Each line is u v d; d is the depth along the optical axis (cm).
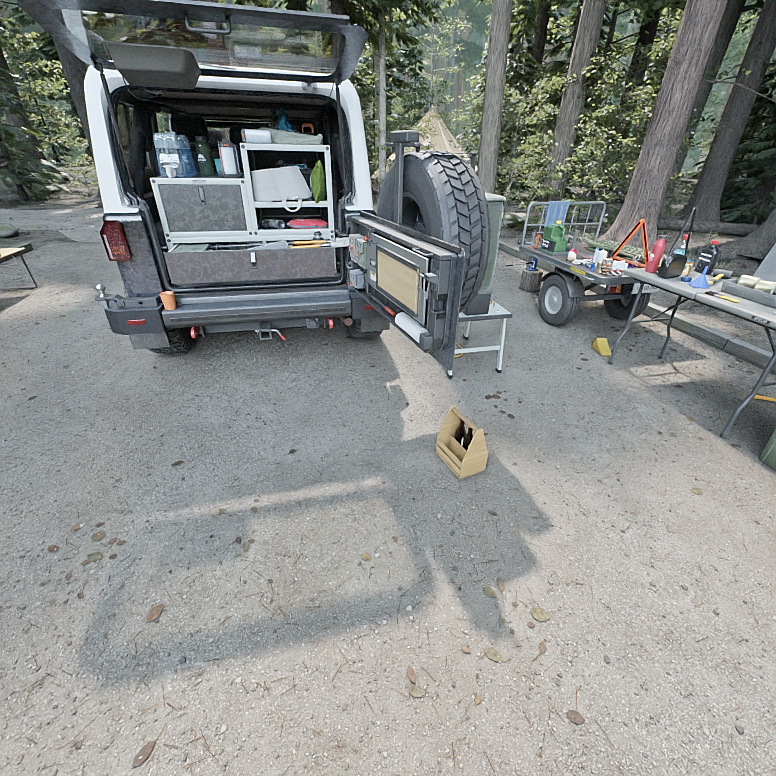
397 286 173.1
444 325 157.7
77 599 145.7
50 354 316.2
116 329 232.1
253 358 317.0
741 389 289.1
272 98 248.7
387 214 208.6
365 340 351.4
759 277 246.2
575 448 227.0
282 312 249.4
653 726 116.6
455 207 162.0
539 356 330.2
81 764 107.0
